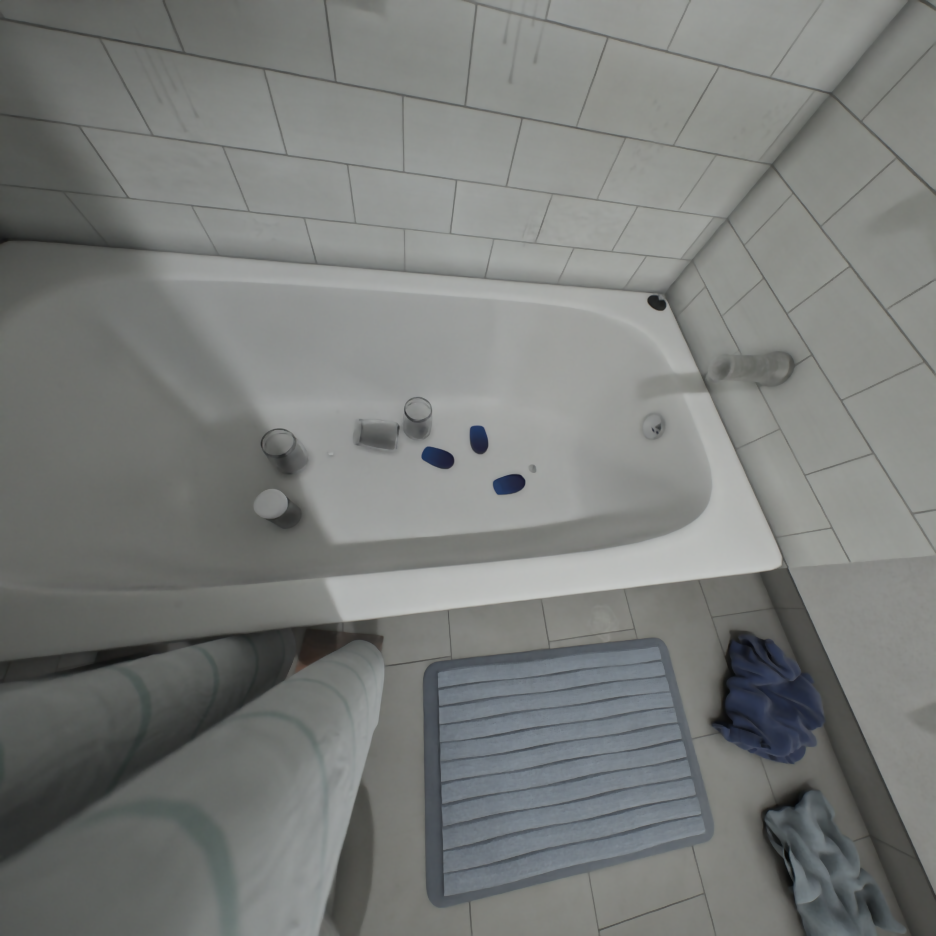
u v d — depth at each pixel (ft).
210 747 0.505
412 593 1.653
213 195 1.965
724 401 2.487
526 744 2.810
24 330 1.898
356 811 2.498
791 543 2.083
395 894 2.364
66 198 1.904
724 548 2.065
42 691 0.725
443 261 2.502
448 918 2.363
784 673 3.103
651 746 2.976
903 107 1.570
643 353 2.830
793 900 2.744
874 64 1.660
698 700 3.227
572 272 2.708
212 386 2.907
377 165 1.913
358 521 2.937
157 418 2.673
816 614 3.393
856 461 1.772
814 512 1.961
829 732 3.295
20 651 1.320
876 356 1.685
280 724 0.632
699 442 2.418
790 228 2.035
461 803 2.592
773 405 2.159
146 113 1.625
